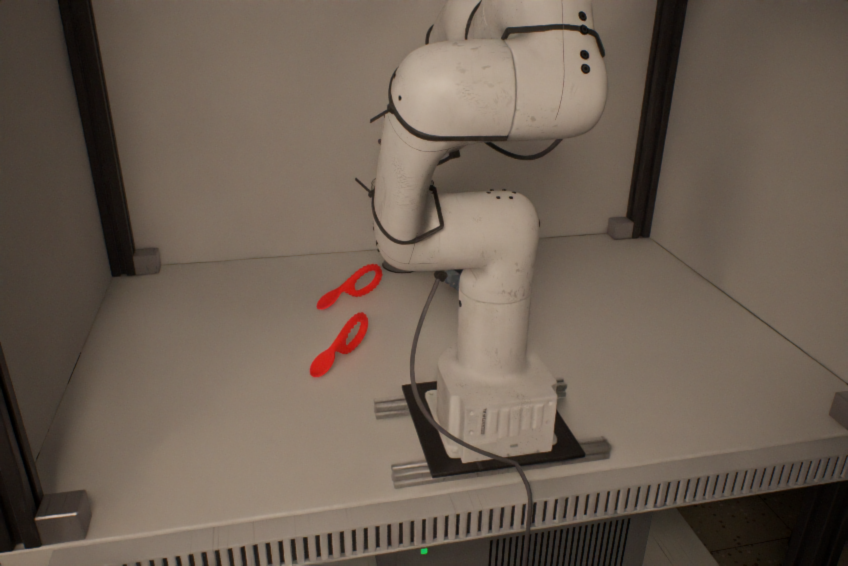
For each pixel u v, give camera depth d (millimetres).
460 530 772
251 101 1226
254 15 1169
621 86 1361
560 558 1091
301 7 1179
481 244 714
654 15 1315
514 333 772
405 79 538
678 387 972
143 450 836
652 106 1350
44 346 879
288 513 749
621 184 1452
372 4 1201
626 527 1093
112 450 835
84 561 689
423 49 541
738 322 1145
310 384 966
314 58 1218
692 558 1321
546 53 544
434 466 778
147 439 855
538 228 742
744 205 1171
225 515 743
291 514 749
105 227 1224
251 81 1212
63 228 999
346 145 1294
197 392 945
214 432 869
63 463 813
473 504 767
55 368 914
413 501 770
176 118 1211
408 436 867
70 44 1093
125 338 1071
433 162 581
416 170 582
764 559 1627
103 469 805
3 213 782
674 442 864
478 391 777
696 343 1082
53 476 793
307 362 1017
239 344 1060
